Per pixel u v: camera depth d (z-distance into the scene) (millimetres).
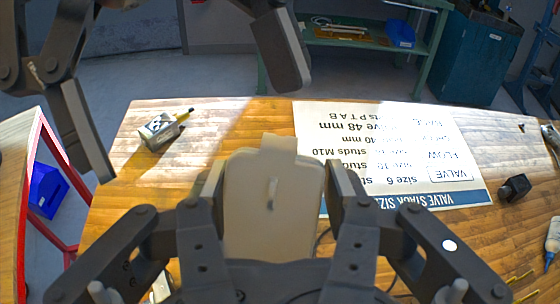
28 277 1101
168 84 2177
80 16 76
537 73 2052
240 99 714
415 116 698
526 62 2047
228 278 69
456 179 570
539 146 660
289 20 124
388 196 541
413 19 2091
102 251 81
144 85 2173
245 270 79
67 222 1365
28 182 529
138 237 91
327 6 2158
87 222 478
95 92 2128
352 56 2510
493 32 1621
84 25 82
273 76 142
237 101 709
